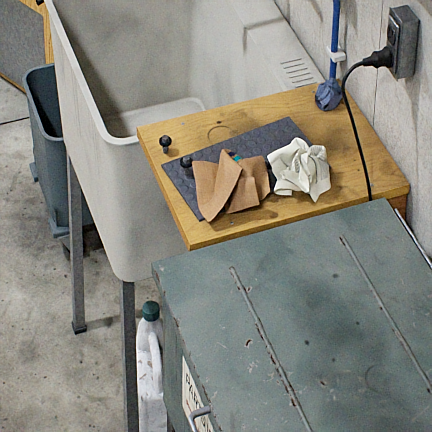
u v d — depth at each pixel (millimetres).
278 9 3235
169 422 2634
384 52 2561
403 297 2421
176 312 2378
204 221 2574
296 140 2669
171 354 2487
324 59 3025
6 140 4394
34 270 3932
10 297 3844
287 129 2792
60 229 3906
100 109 3462
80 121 3107
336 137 2784
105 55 3406
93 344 3713
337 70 2961
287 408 2216
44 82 4029
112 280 3908
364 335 2346
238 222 2575
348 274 2463
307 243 2524
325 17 2983
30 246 4010
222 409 2211
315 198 2628
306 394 2240
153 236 2993
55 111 4082
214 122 2813
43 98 4049
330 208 2621
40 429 3481
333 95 2841
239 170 2558
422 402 2233
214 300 2403
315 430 2182
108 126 3454
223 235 2546
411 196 2686
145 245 2997
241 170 2570
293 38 3140
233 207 2578
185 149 2741
